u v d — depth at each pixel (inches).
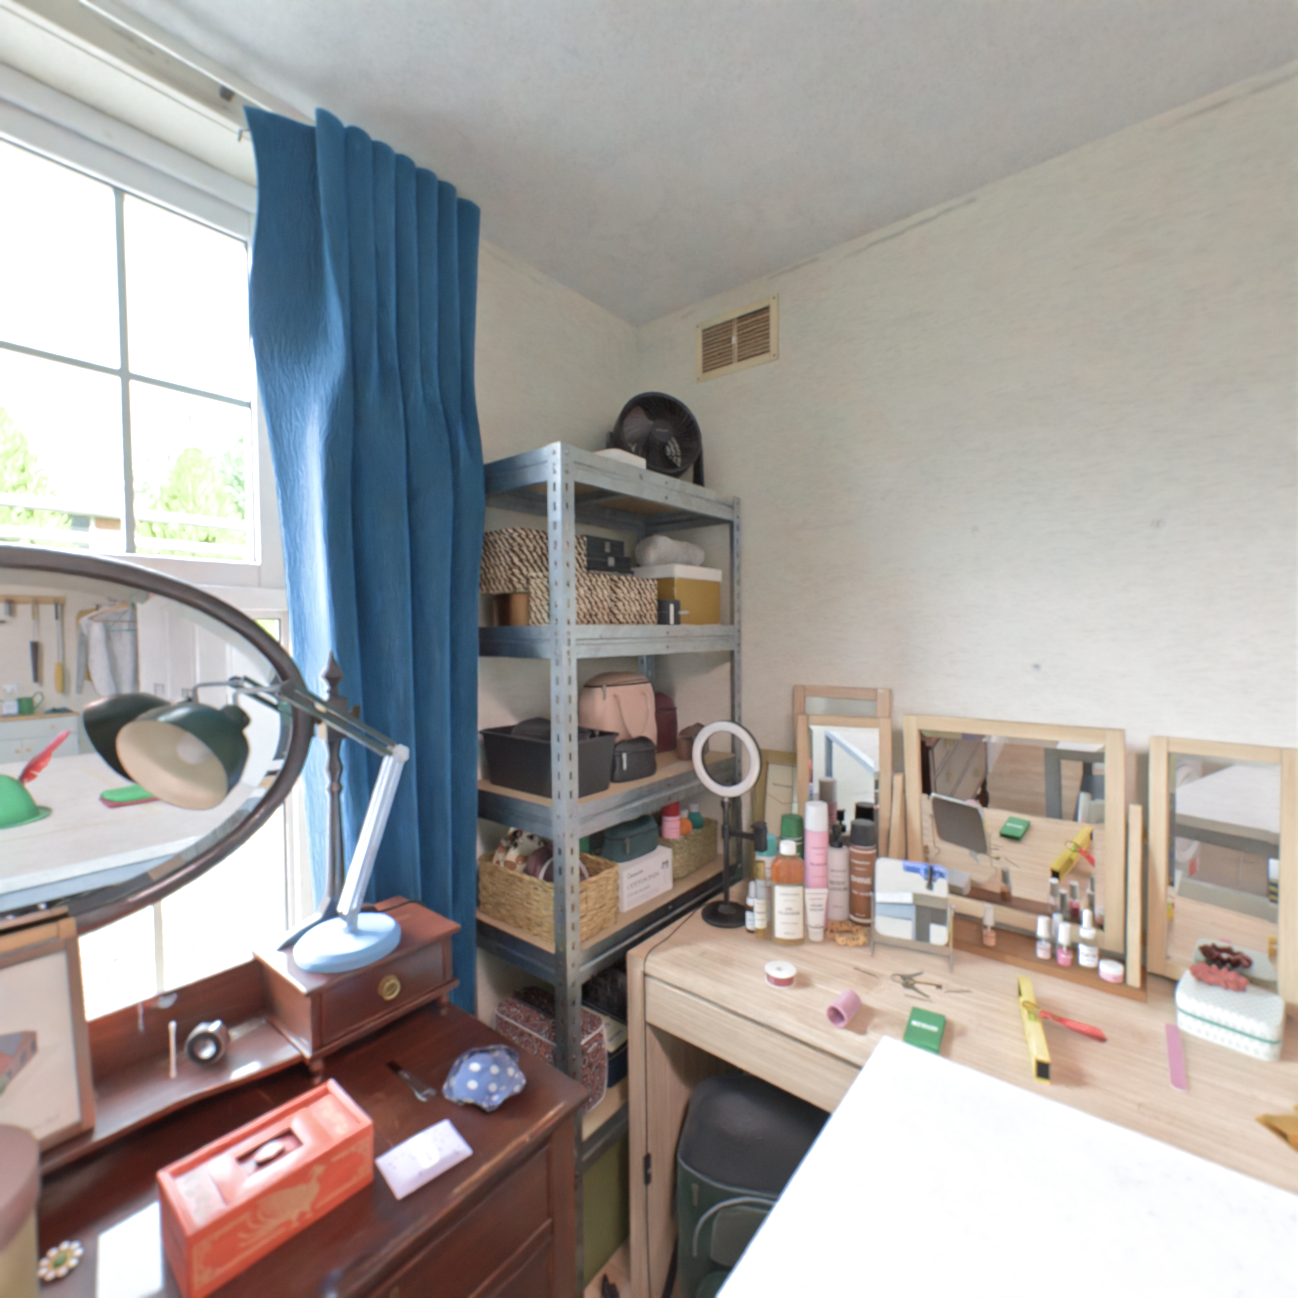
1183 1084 35.46
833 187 53.66
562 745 48.25
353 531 48.37
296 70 42.00
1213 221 44.70
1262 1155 30.80
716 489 71.42
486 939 55.20
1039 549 51.89
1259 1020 37.60
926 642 57.65
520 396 63.87
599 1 37.60
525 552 53.27
